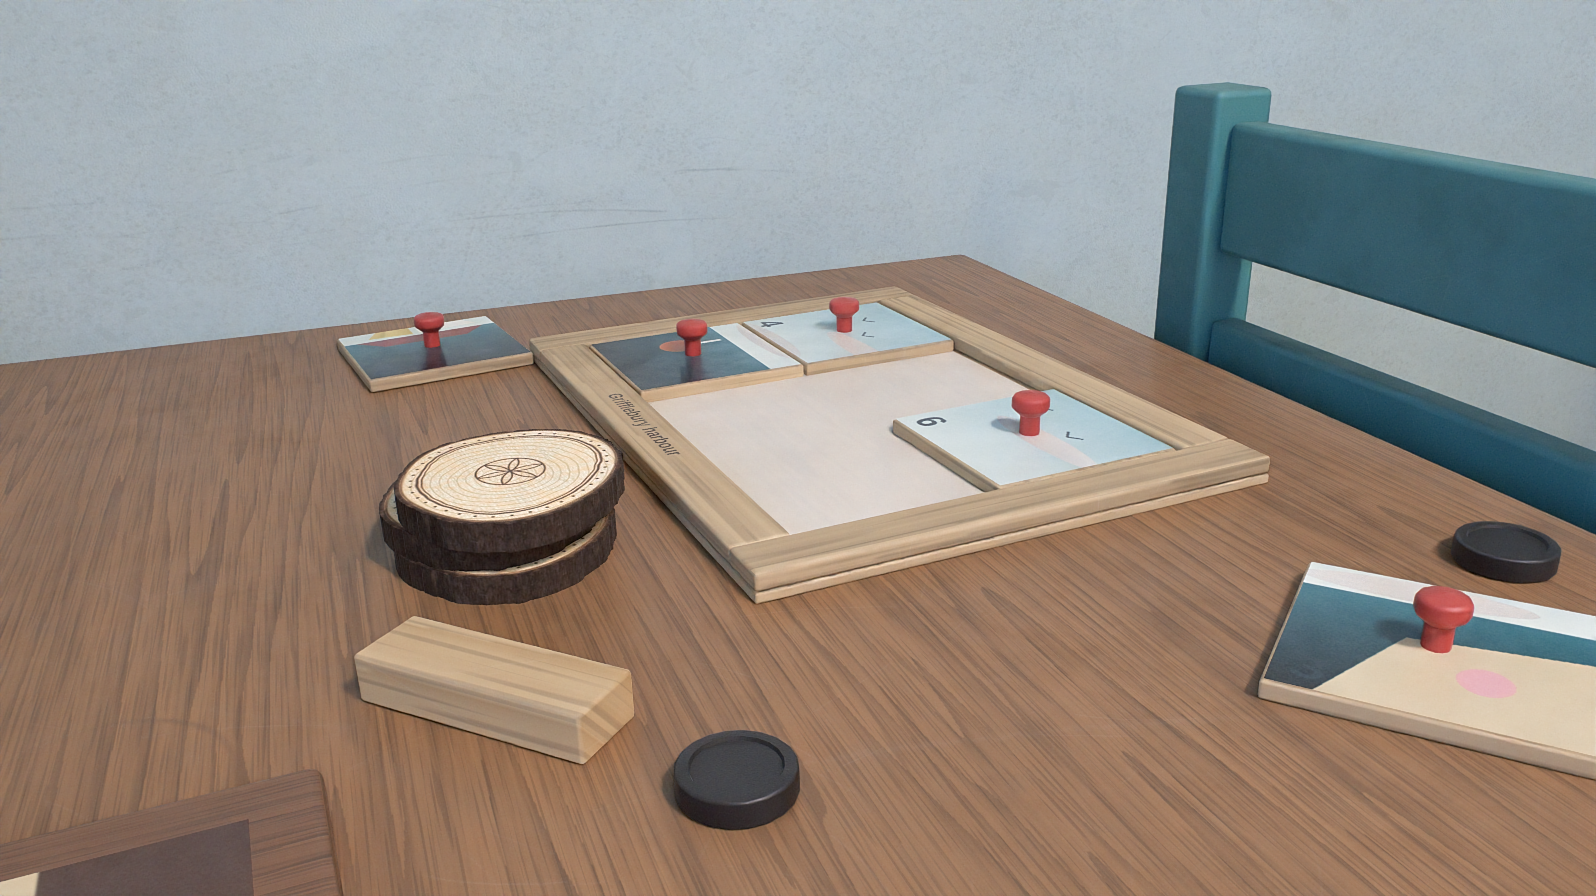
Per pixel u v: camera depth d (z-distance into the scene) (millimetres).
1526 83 989
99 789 325
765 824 306
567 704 328
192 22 663
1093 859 291
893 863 292
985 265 809
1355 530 445
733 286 775
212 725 350
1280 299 978
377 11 691
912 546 424
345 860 297
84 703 362
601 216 773
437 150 727
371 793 320
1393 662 354
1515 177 490
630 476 505
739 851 297
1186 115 646
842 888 284
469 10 707
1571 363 1116
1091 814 306
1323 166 579
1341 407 592
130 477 517
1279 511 461
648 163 771
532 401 590
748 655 377
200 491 502
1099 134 873
